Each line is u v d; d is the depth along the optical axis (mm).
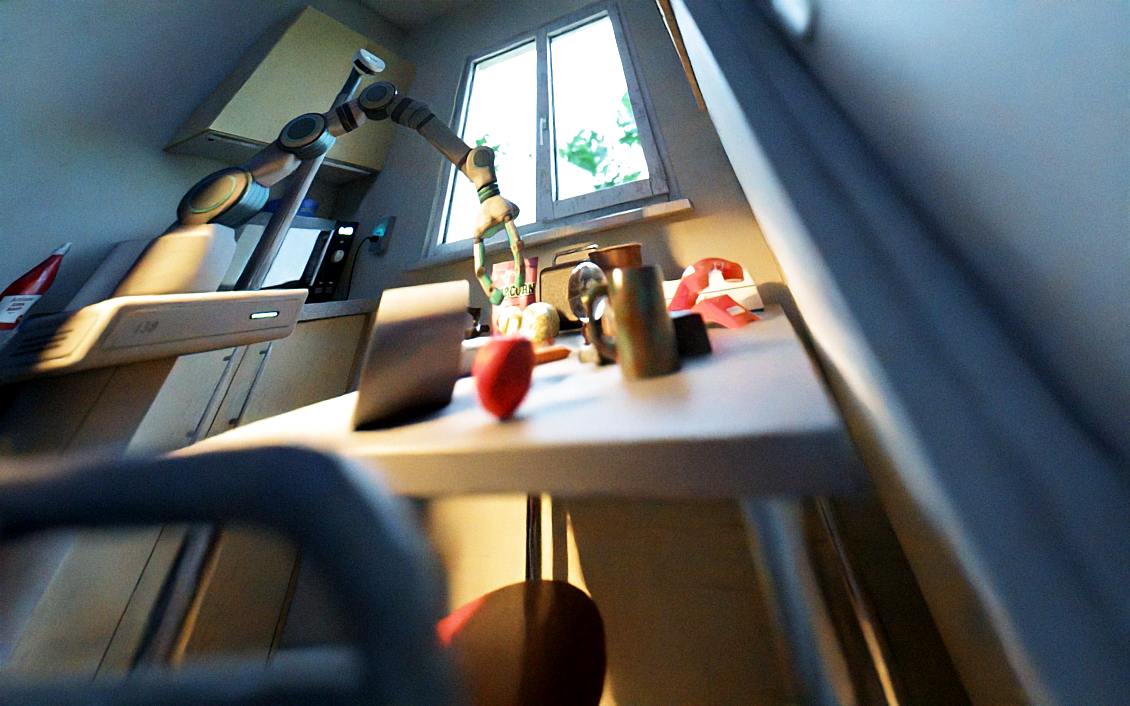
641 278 388
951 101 118
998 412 123
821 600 179
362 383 327
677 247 929
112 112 1159
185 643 673
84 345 450
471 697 385
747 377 287
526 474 223
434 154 1600
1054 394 121
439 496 235
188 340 531
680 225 960
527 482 220
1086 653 99
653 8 1582
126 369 502
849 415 472
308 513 109
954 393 136
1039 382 124
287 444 126
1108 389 103
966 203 132
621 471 205
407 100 954
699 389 278
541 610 478
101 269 964
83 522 127
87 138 1092
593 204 1113
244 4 1663
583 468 213
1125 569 99
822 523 537
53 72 1081
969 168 122
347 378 1071
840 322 220
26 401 455
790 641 174
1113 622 100
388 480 253
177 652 296
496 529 740
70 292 966
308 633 764
